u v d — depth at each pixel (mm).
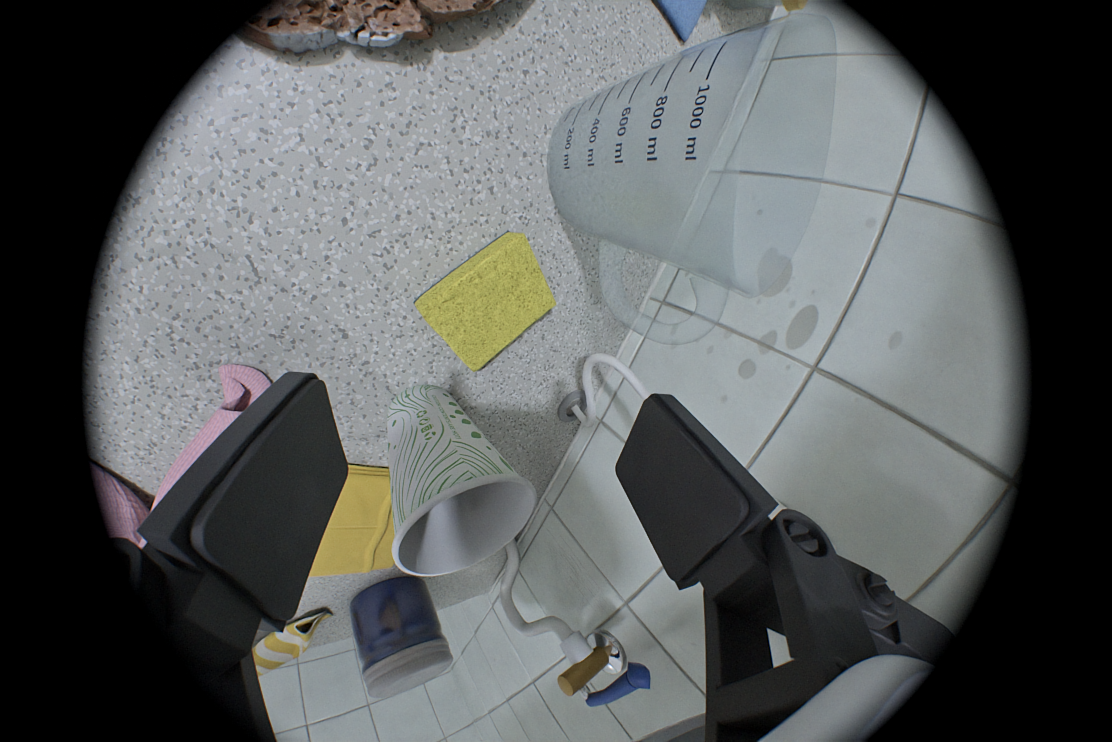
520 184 160
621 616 270
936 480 110
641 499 70
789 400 187
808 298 180
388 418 177
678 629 223
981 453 91
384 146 111
